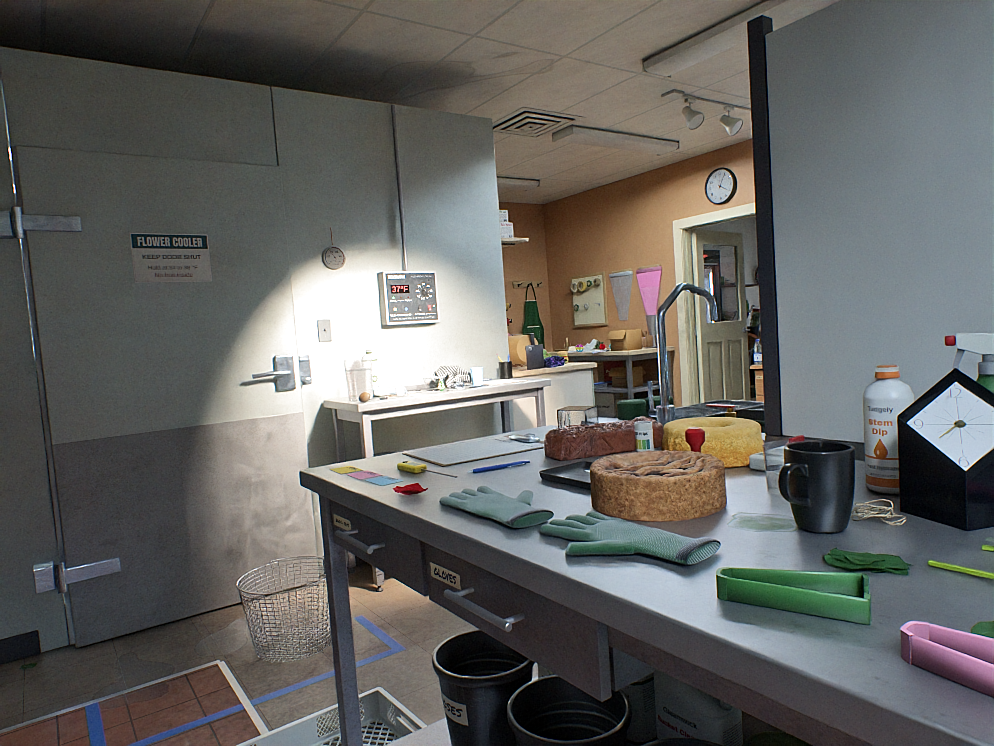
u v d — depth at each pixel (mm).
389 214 3607
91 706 2290
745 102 4820
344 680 1522
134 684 2423
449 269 3827
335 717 2115
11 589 2686
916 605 623
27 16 2909
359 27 3235
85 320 2731
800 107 1299
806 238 1315
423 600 3000
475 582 997
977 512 811
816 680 516
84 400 2734
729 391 7021
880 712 476
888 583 676
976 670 478
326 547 1507
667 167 6607
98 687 2420
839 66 1231
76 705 2305
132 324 2828
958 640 521
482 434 3976
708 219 6257
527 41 3530
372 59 3615
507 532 940
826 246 1284
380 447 3599
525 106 4559
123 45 3243
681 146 5927
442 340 3809
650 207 6834
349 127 3470
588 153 5935
